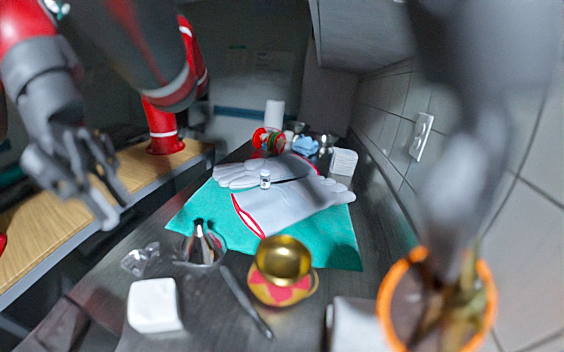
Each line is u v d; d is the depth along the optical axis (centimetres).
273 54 214.4
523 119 10.0
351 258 37.9
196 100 260.1
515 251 9.4
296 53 208.9
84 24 6.0
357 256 38.5
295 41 202.2
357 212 54.6
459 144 5.3
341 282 32.4
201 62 49.0
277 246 31.7
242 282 30.9
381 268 35.6
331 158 80.9
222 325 23.1
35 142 7.4
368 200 61.6
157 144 77.9
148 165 67.7
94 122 230.4
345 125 145.1
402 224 37.7
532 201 8.5
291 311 26.7
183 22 28.1
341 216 51.7
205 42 224.2
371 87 89.2
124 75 14.9
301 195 51.6
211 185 58.5
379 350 15.1
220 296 27.6
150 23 9.6
